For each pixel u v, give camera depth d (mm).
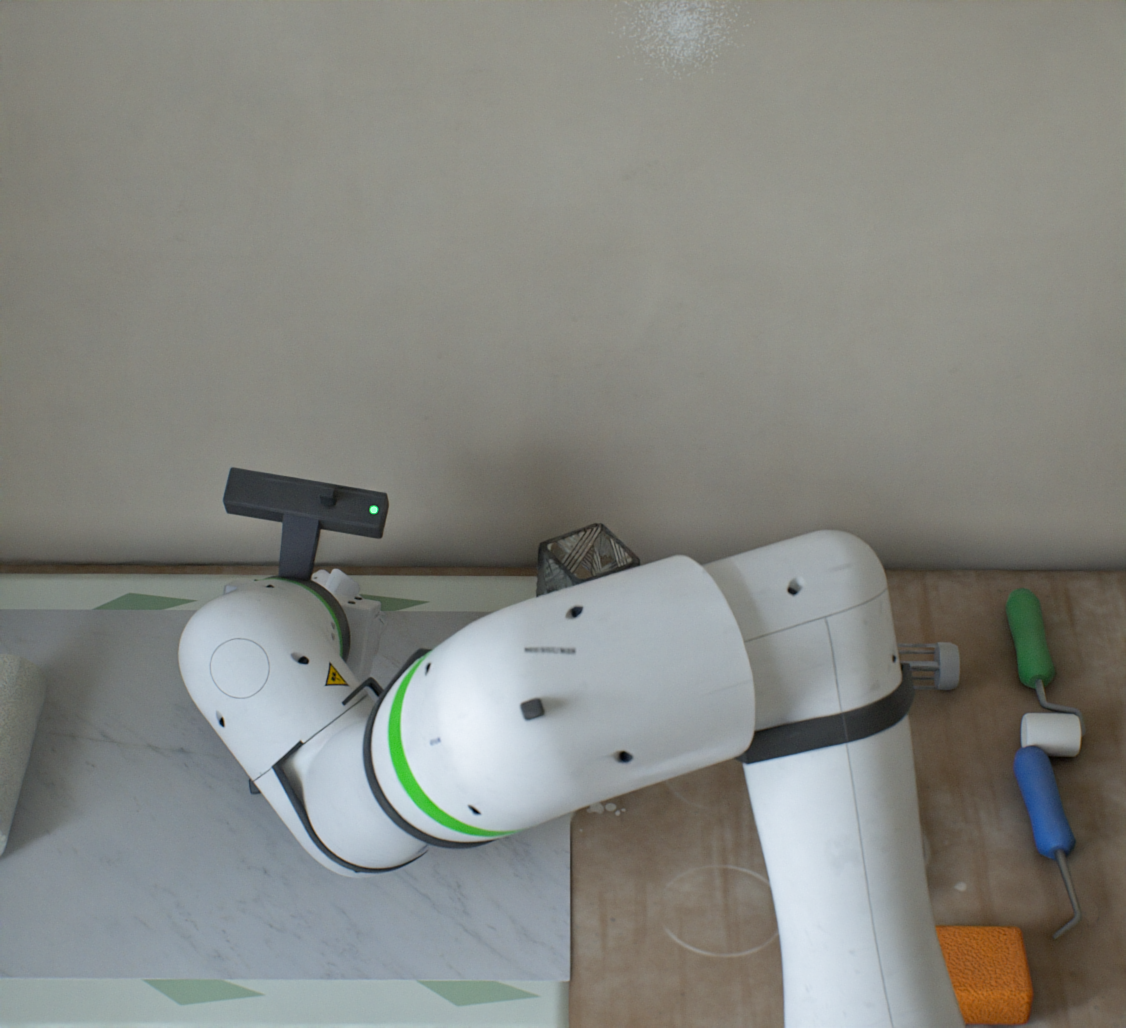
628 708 1545
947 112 2137
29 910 2055
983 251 2211
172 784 2166
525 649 1540
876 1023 1662
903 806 1648
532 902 2061
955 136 2150
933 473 2343
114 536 2392
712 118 2142
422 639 2310
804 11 2087
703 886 2076
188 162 2170
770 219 2195
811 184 2176
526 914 2051
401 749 1638
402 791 1666
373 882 2078
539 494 2360
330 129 2151
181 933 2035
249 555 2403
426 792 1628
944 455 2332
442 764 1573
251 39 2105
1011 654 2297
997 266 2220
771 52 2108
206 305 2249
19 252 2221
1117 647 2304
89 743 2205
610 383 2291
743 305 2244
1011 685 2265
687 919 2049
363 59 2114
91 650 2299
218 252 2219
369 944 2026
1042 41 2100
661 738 1559
